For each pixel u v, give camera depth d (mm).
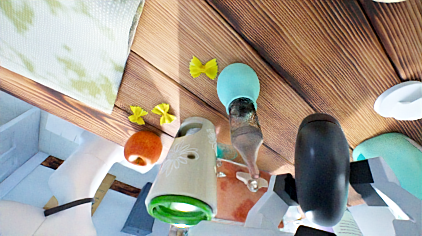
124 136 304
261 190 303
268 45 184
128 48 194
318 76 204
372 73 197
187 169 173
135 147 249
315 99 226
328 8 158
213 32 179
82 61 205
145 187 2172
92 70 212
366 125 249
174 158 188
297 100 228
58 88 233
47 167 1894
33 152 1834
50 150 1898
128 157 254
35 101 262
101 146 474
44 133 1698
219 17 170
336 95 219
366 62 189
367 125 249
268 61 196
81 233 355
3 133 1225
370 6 155
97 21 163
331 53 185
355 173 80
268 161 325
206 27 176
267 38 179
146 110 259
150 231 1869
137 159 267
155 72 214
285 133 271
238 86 154
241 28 175
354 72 197
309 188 80
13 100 1425
